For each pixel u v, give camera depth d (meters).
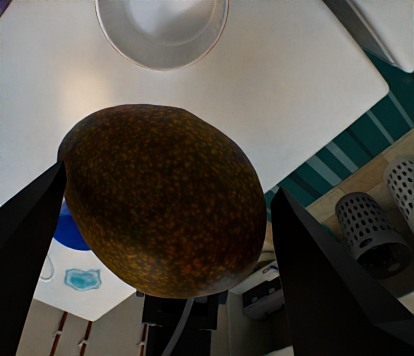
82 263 0.447
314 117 0.281
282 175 0.328
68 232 0.332
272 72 0.254
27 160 0.320
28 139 0.302
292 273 0.094
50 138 0.301
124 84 0.263
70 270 0.460
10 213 0.067
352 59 0.243
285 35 0.233
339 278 0.073
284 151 0.307
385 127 1.344
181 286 0.089
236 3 0.218
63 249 0.425
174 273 0.085
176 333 0.202
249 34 0.234
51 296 0.525
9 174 0.334
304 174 1.540
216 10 0.206
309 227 0.089
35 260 0.078
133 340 1.319
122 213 0.084
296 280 0.092
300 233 0.090
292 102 0.272
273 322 2.015
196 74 0.257
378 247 1.474
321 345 0.078
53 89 0.266
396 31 0.224
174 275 0.086
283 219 0.101
